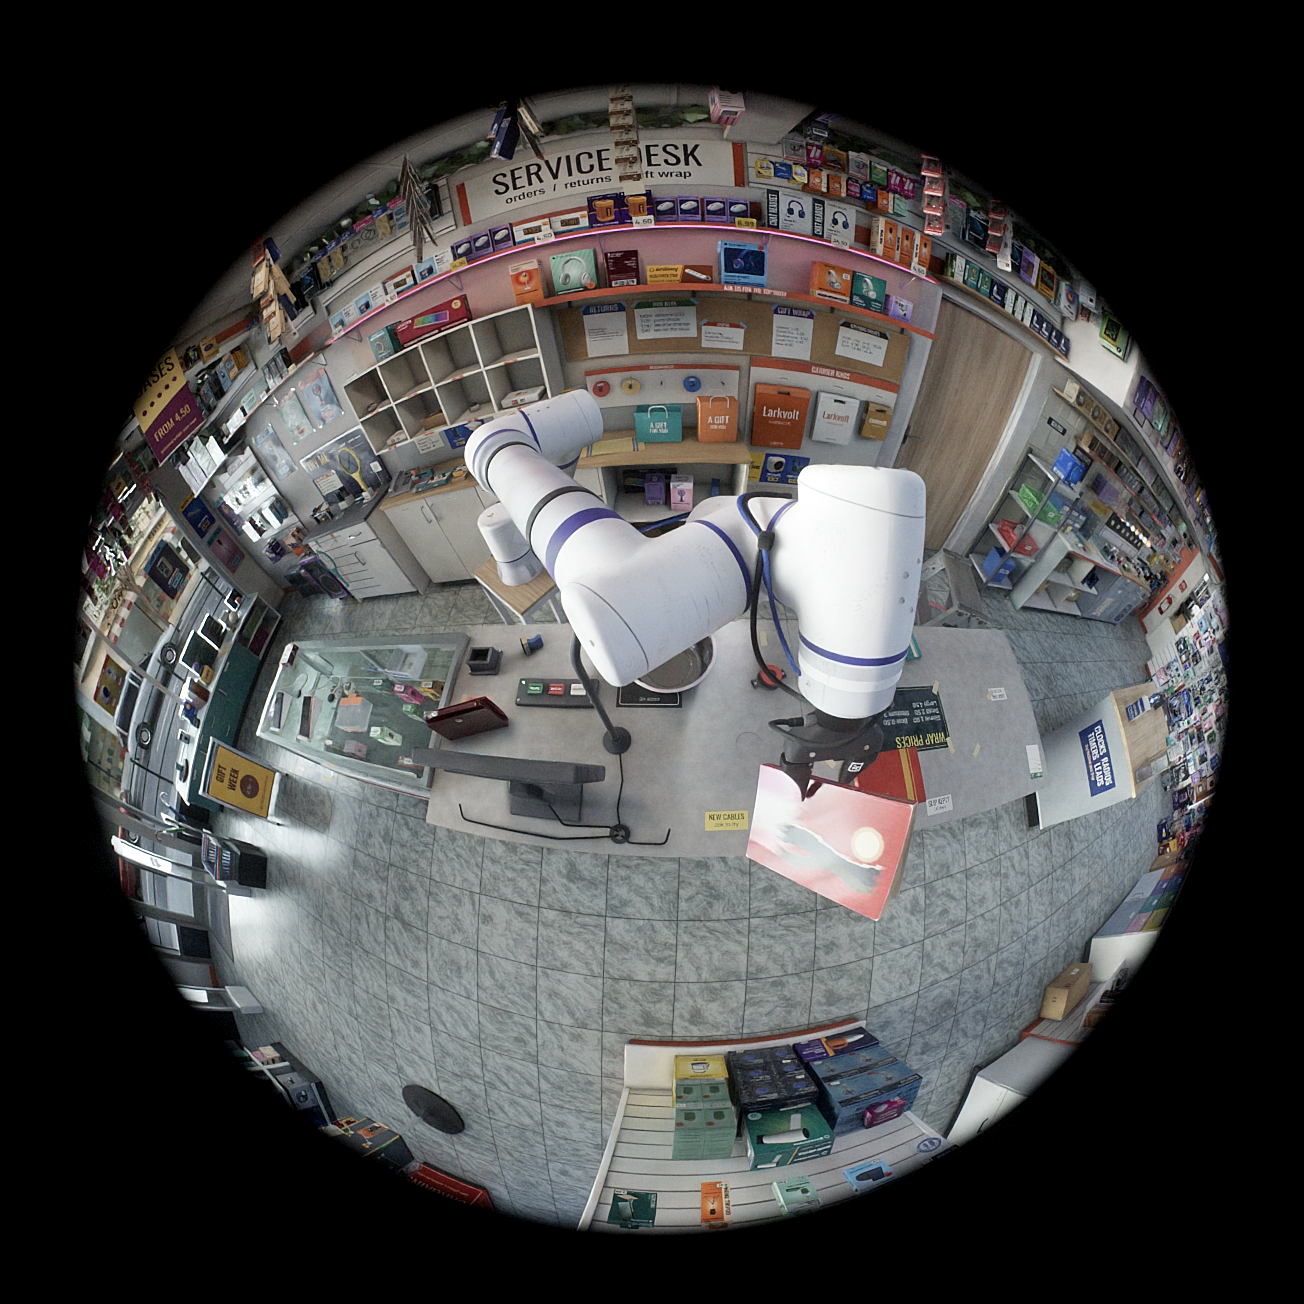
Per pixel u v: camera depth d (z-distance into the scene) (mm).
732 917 1323
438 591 2478
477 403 1467
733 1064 760
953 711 814
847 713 259
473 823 769
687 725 875
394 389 1186
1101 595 1514
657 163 384
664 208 590
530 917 1356
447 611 2358
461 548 2096
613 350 1342
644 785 806
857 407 1414
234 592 2004
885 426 1468
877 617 211
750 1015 1035
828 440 1641
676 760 832
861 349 1148
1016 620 1990
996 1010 593
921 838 1371
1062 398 696
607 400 1600
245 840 1364
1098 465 889
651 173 442
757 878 1408
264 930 978
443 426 1441
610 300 1096
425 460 1831
